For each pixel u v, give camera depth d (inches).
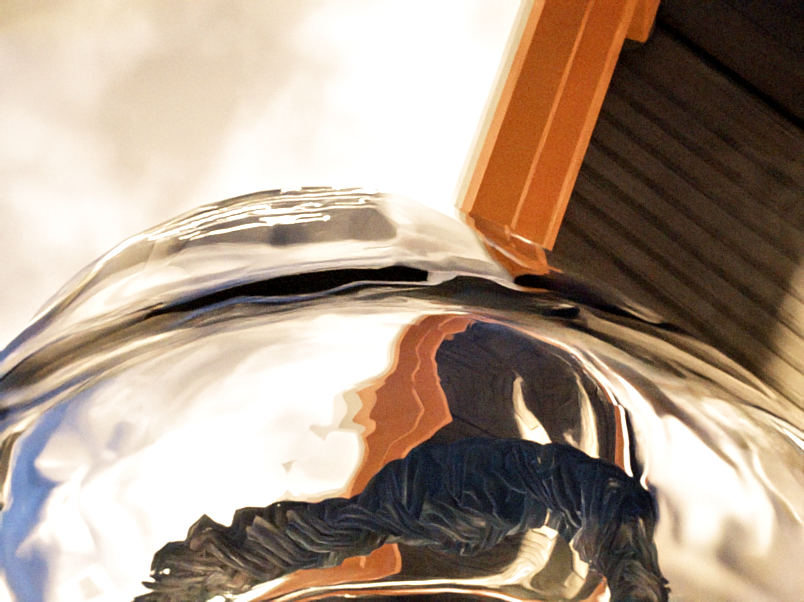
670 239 39.02
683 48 40.04
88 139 23.14
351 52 23.11
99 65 23.37
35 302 22.67
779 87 39.64
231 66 23.21
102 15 23.53
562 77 33.84
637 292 38.80
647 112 39.75
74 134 23.17
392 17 23.18
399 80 22.97
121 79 23.30
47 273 22.75
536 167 34.06
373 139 22.81
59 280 22.72
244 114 23.04
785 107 39.65
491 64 22.91
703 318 38.54
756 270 38.69
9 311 22.67
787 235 38.82
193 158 22.95
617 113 39.81
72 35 23.50
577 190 39.46
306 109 22.98
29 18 23.61
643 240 39.07
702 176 39.30
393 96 22.92
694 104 39.70
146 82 23.26
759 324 38.41
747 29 40.02
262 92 23.09
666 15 40.33
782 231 38.85
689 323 38.54
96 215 22.88
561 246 39.19
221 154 22.93
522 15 23.14
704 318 38.54
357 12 23.24
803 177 39.10
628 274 38.91
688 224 39.07
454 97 22.85
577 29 34.04
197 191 22.84
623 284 38.87
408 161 22.70
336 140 22.85
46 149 23.15
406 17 23.16
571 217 39.33
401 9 23.20
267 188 22.77
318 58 23.13
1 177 23.11
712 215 39.07
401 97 22.91
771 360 38.20
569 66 33.92
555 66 33.90
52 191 23.01
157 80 23.25
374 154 22.76
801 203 38.96
